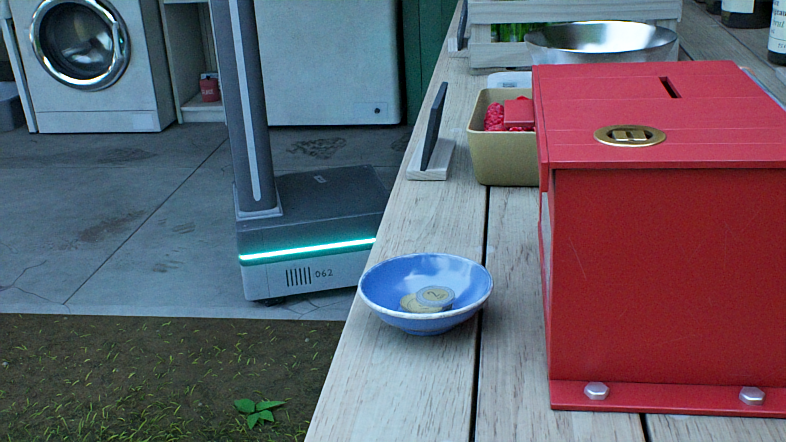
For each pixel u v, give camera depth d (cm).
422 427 44.0
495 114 79.1
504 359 49.5
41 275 253.0
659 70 56.2
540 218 61.8
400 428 44.0
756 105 47.7
